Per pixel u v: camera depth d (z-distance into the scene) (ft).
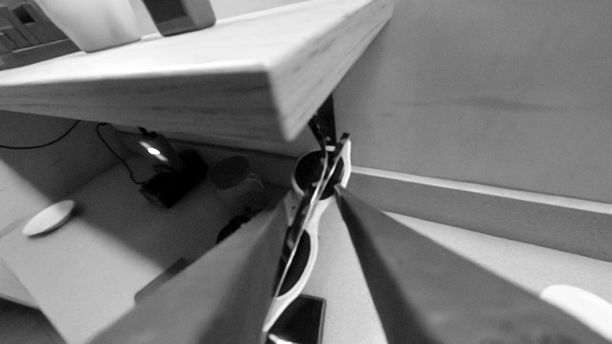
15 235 1.808
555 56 0.632
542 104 0.717
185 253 1.352
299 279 0.403
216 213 1.567
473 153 0.921
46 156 2.022
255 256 0.205
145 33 1.276
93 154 2.324
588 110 0.678
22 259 1.578
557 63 0.640
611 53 0.584
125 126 2.307
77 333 1.102
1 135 1.781
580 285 0.876
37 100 0.496
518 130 0.795
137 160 2.429
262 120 0.221
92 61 0.504
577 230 0.883
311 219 0.472
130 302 1.175
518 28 0.627
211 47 0.297
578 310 0.620
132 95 0.299
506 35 0.646
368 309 0.948
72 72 0.393
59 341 3.905
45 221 1.834
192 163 1.842
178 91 0.249
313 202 0.426
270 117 0.213
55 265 1.476
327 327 0.926
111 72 0.297
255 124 0.229
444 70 0.770
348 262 1.121
